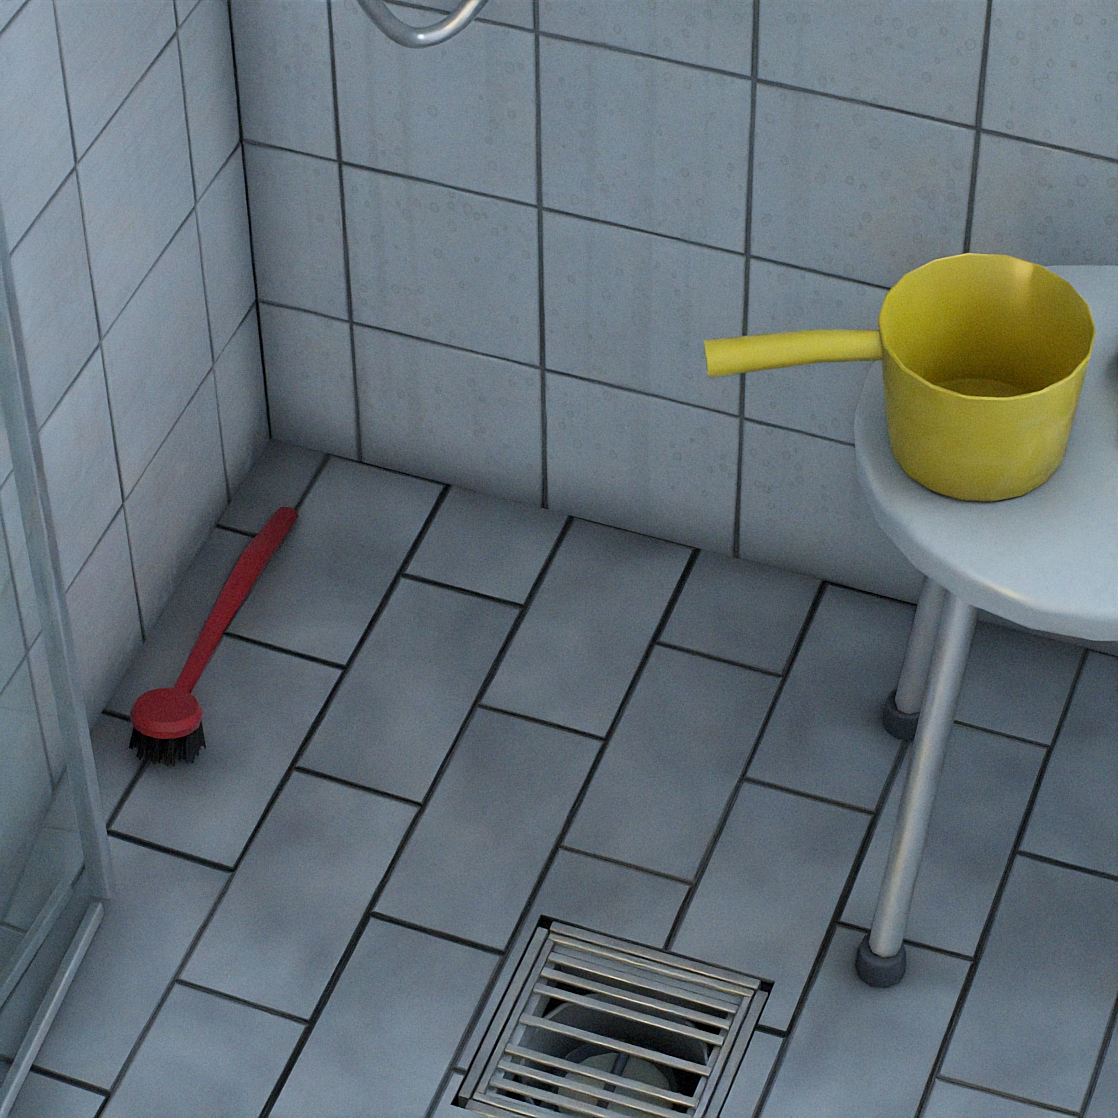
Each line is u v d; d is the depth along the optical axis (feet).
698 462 8.022
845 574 8.108
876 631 8.031
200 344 7.900
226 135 7.722
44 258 6.928
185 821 7.641
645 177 7.449
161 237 7.505
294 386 8.354
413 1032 7.230
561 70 7.318
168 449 7.871
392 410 8.285
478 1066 7.171
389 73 7.506
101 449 7.481
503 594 8.135
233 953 7.377
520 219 7.677
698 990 7.329
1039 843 7.572
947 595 6.582
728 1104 7.089
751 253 7.493
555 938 7.415
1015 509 6.381
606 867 7.548
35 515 6.544
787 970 7.339
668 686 7.921
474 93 7.457
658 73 7.225
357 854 7.576
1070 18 6.726
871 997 7.280
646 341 7.804
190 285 7.747
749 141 7.271
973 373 6.608
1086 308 6.311
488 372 8.068
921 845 7.029
